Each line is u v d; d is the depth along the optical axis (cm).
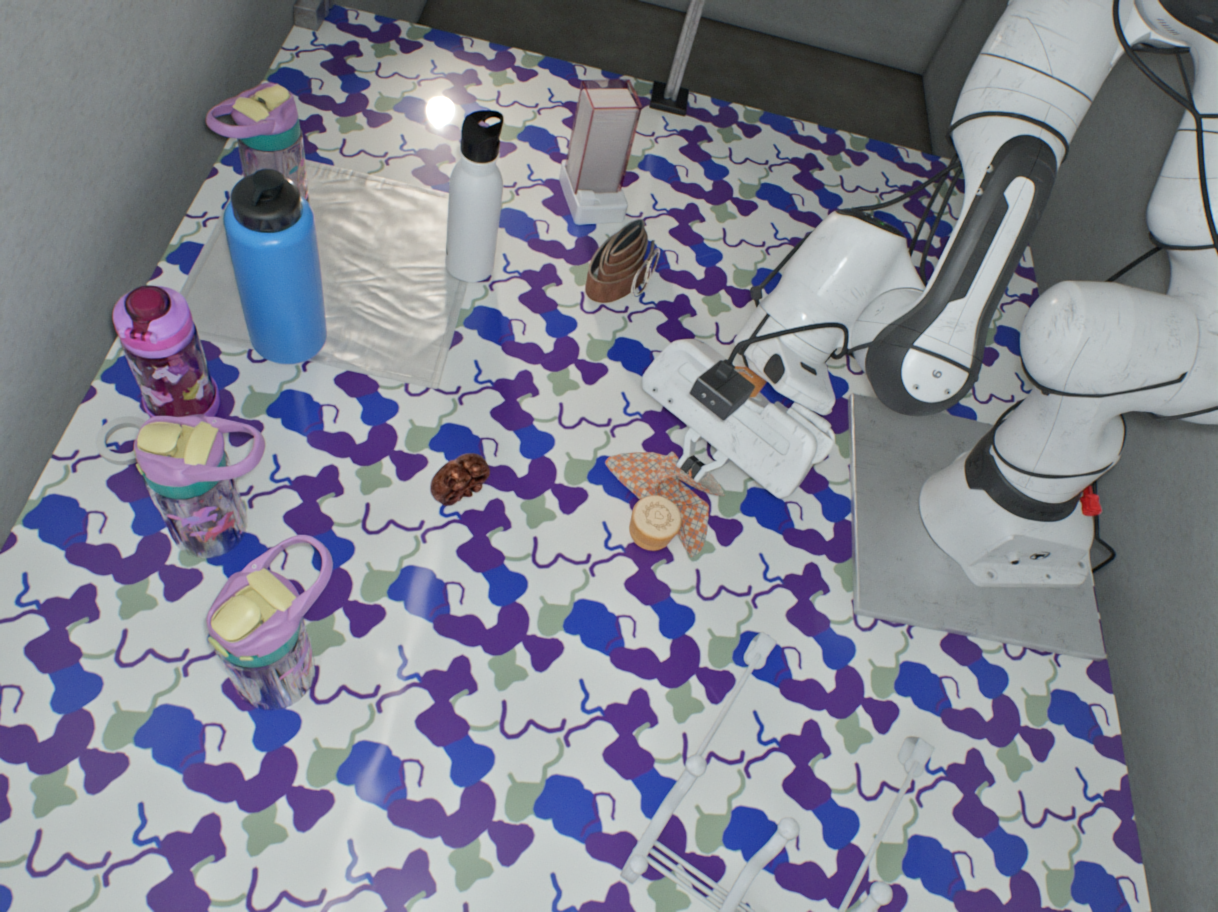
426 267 116.7
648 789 87.5
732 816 87.7
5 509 99.2
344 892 77.7
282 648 73.0
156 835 77.1
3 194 87.2
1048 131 76.5
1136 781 138.4
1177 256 80.2
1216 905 118.7
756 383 86.4
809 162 144.1
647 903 82.0
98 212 106.0
